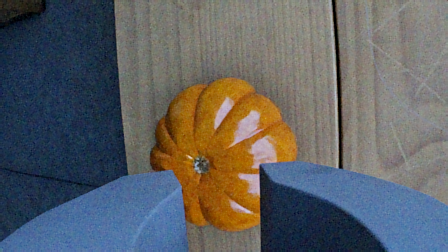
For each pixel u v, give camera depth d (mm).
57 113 1484
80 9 1345
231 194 162
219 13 214
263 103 168
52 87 1479
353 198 55
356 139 188
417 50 167
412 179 176
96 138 1388
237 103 167
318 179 70
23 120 1621
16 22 1567
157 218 58
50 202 1606
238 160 158
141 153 256
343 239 51
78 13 1352
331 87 190
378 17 174
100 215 56
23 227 50
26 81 1570
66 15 1387
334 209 53
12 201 1796
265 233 89
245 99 168
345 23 182
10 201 1808
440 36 160
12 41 1598
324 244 57
